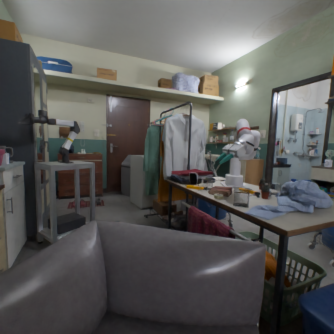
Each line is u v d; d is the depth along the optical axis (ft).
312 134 16.586
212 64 14.661
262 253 2.125
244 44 11.730
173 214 7.849
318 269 3.610
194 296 1.995
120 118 13.867
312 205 3.093
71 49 12.258
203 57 13.566
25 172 6.385
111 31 10.778
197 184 5.286
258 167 11.556
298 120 14.981
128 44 12.109
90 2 8.627
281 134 15.306
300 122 15.081
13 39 6.056
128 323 2.038
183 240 2.282
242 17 9.326
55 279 1.690
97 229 2.568
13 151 6.200
